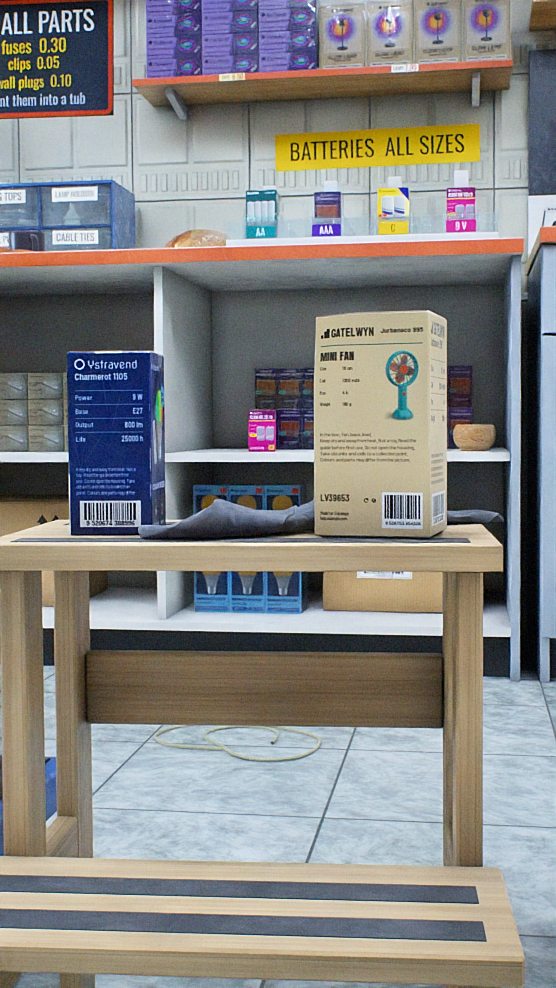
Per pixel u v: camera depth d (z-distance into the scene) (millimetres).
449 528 921
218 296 2989
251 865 820
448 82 2806
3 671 839
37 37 3039
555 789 1703
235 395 2995
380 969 683
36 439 2726
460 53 2730
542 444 2365
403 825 1555
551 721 2088
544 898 1314
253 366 2984
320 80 2782
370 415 838
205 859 1439
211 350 2985
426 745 1939
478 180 2895
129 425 877
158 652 1008
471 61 2727
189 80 2793
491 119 2885
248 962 689
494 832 1526
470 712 814
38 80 3044
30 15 3039
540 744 1940
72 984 989
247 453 2501
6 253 2496
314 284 2851
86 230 2864
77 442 880
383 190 2433
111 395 877
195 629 2505
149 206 3023
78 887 782
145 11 2996
